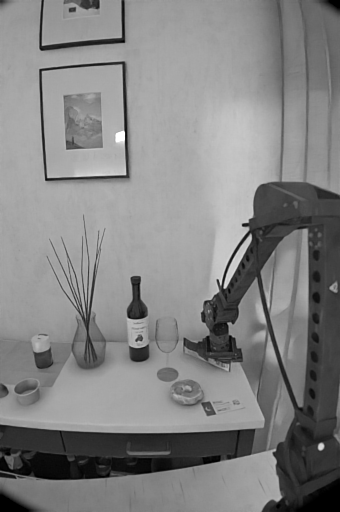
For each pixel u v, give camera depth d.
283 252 0.812
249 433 0.643
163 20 0.793
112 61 0.823
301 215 0.297
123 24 0.779
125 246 0.953
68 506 0.379
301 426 0.339
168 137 0.875
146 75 0.833
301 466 0.295
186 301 0.996
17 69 0.823
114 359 0.895
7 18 0.779
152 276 0.976
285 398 0.935
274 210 0.348
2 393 0.693
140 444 0.657
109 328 1.020
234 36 0.803
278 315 0.852
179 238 0.946
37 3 0.771
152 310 1.004
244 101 0.849
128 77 0.834
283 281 0.825
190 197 0.916
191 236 0.945
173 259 0.962
